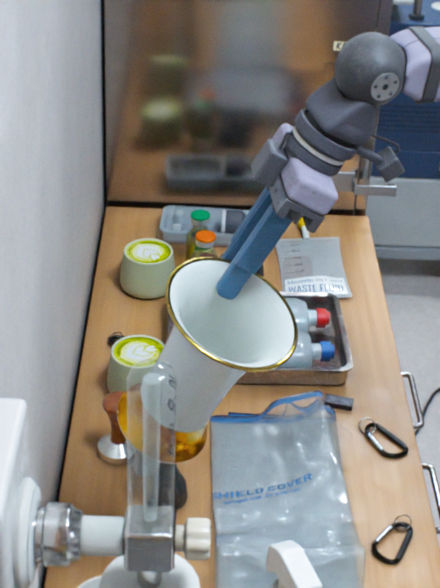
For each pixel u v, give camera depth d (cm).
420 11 315.7
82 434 163.9
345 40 202.0
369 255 208.0
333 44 202.4
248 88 206.9
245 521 151.0
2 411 80.2
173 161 214.8
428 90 113.1
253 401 171.8
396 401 173.3
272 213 117.8
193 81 206.1
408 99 326.3
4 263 106.3
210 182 217.3
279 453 162.4
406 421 169.5
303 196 112.7
